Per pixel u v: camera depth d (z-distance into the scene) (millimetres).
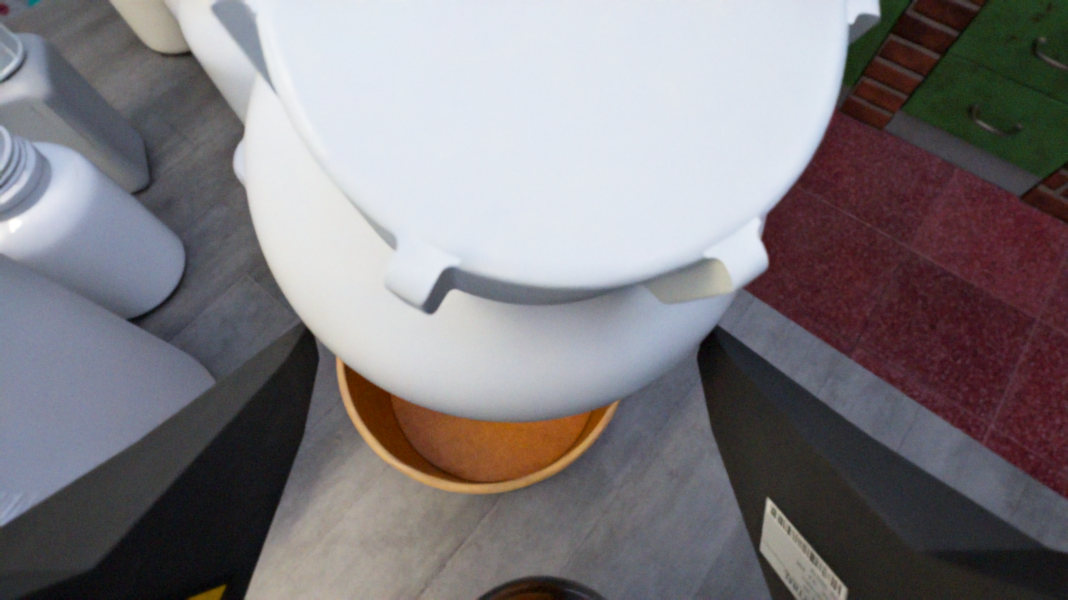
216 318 388
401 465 271
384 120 52
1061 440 1226
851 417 355
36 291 230
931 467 342
